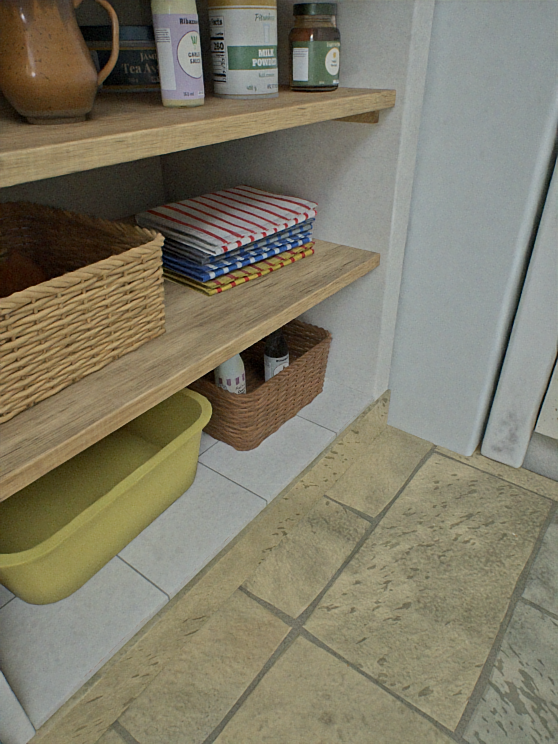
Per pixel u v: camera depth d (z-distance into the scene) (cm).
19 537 73.0
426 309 94.2
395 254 87.8
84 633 61.5
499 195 78.2
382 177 80.8
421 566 82.1
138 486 67.8
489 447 100.9
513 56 69.5
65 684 56.7
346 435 94.3
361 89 74.1
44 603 63.9
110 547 68.2
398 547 85.2
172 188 110.1
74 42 43.3
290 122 57.3
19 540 72.6
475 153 77.7
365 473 99.7
